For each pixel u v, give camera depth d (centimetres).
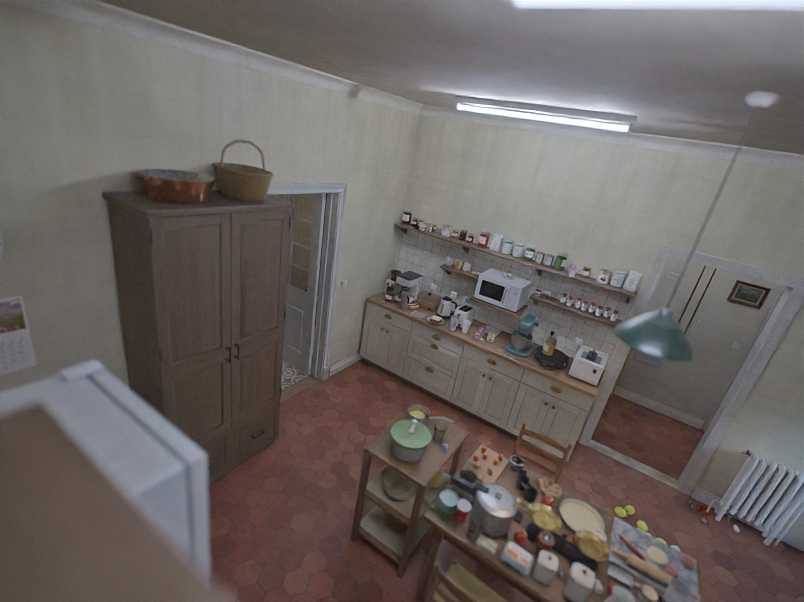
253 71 270.6
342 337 468.6
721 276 450.3
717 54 108.6
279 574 259.6
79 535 48.9
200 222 227.9
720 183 320.1
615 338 389.3
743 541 346.8
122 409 118.2
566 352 418.3
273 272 286.3
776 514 337.4
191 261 231.4
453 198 446.0
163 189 216.7
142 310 232.4
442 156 441.1
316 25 157.8
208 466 291.8
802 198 297.0
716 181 321.1
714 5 80.2
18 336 212.0
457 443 274.0
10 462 56.4
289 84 296.8
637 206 354.2
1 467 55.5
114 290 244.5
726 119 202.0
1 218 191.7
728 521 363.0
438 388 451.5
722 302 455.5
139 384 260.3
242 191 252.9
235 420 304.7
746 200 314.1
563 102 242.0
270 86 284.7
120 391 123.3
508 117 386.9
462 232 439.9
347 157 373.9
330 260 407.9
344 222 401.8
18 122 185.5
